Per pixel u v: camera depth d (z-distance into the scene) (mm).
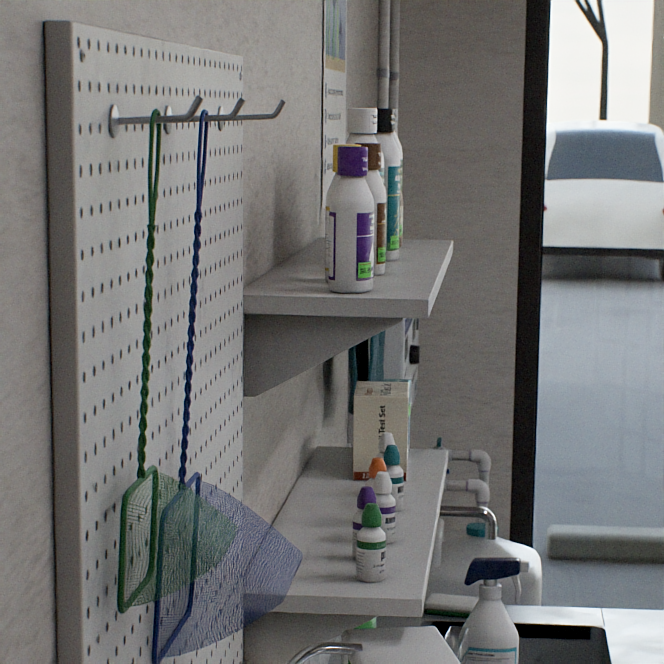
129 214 1165
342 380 2987
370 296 1735
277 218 2064
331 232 1748
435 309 3701
